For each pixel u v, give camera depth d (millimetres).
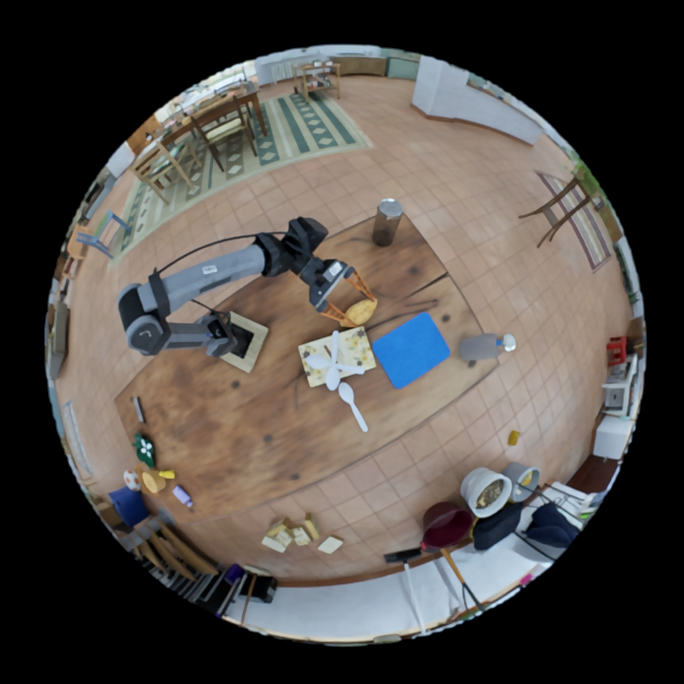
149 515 1258
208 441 652
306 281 507
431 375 674
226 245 1529
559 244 1565
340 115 1687
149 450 635
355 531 1348
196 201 1575
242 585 1007
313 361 628
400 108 1729
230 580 1020
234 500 633
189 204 1574
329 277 443
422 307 691
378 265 702
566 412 1412
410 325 683
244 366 659
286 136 1646
